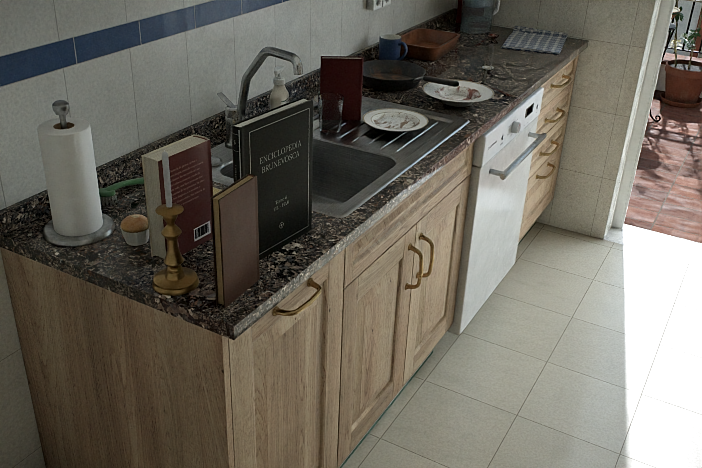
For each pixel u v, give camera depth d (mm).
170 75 1964
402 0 3015
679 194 4069
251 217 1413
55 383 1748
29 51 1574
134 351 1543
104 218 1674
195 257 1566
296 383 1717
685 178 4258
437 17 3312
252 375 1529
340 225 1709
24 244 1588
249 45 2223
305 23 2451
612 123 3361
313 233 1672
